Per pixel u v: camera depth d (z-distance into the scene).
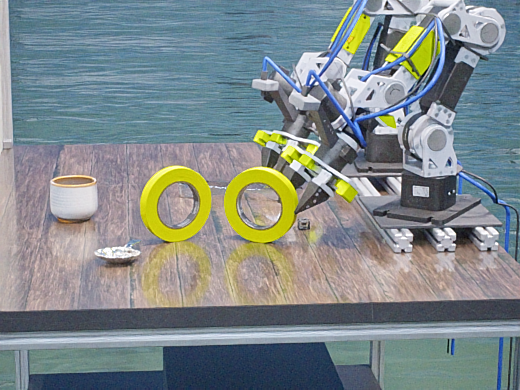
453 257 2.106
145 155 2.848
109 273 2.003
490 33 2.185
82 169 2.707
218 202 2.445
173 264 2.053
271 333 1.893
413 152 2.200
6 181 2.594
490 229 2.159
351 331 1.906
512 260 2.093
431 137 2.187
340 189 2.109
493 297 1.907
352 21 2.425
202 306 1.856
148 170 2.704
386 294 1.916
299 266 2.049
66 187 2.263
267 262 2.068
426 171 2.199
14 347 1.850
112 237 2.202
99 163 2.764
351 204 2.440
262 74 2.471
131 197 2.476
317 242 2.184
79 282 1.957
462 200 2.289
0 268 2.023
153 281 1.966
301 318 1.875
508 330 1.924
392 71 2.179
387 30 2.546
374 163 2.578
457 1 2.151
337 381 2.498
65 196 2.267
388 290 1.934
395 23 2.534
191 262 2.064
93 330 1.857
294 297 1.898
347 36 2.379
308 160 2.160
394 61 2.150
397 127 2.572
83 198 2.273
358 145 2.156
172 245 2.158
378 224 2.171
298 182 2.183
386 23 2.563
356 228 2.274
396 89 2.141
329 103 2.118
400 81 2.142
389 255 2.113
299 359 2.610
